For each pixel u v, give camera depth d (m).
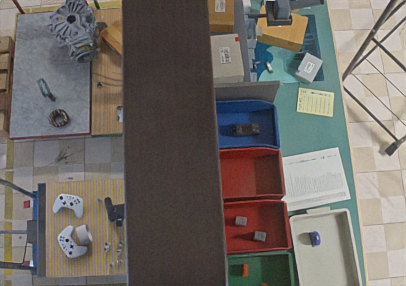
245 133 1.338
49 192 2.489
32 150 2.837
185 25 0.685
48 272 2.385
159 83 0.663
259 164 1.339
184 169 0.632
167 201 0.622
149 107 0.654
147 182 0.628
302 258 1.851
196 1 0.695
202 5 0.694
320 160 1.941
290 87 2.033
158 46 0.677
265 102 1.304
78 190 2.492
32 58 2.788
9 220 2.730
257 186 1.323
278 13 1.792
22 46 2.808
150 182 0.628
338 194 1.906
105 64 2.777
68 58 2.787
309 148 1.966
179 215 0.617
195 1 0.695
